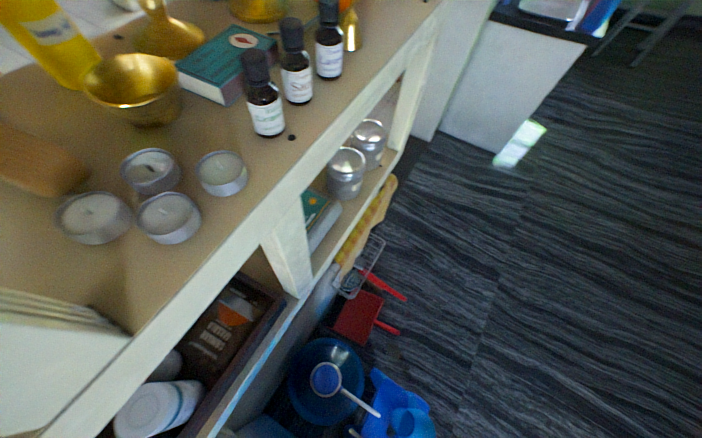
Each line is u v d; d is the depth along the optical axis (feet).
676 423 4.053
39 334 0.410
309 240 1.745
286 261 1.194
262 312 1.683
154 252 0.670
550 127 6.944
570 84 7.808
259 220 0.806
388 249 5.131
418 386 4.069
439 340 4.391
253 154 0.835
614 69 8.165
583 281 4.986
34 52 0.832
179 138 0.854
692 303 4.889
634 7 8.070
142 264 0.655
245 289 1.752
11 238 0.674
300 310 2.491
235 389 1.531
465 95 5.805
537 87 5.067
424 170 6.101
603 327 4.613
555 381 4.192
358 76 1.046
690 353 4.502
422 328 4.470
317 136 0.883
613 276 5.060
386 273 4.902
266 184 0.783
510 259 5.135
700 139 6.834
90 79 0.806
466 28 4.496
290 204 0.945
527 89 5.165
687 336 4.622
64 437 0.559
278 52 1.044
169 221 0.665
